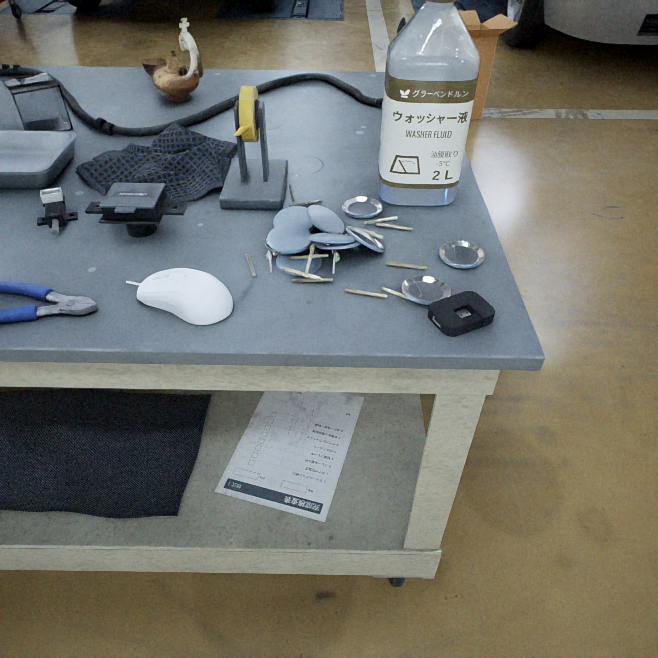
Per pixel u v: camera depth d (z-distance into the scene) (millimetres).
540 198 2294
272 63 3577
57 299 612
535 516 1226
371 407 1150
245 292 641
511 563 1147
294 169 875
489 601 1090
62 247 705
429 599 1091
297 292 642
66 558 954
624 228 2126
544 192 2333
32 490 991
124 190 710
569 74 3472
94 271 668
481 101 2852
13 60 3549
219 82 1169
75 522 953
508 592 1103
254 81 1177
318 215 724
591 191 2343
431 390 648
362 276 666
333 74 1216
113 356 574
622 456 1347
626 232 2105
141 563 963
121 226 744
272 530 946
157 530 944
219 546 924
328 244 663
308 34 4090
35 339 578
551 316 1734
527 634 1046
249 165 844
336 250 707
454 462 755
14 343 573
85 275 662
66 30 4082
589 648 1030
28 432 1087
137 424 1104
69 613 1066
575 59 3701
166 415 1122
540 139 2735
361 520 961
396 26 4282
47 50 3716
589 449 1361
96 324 597
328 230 712
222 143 901
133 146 888
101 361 580
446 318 589
